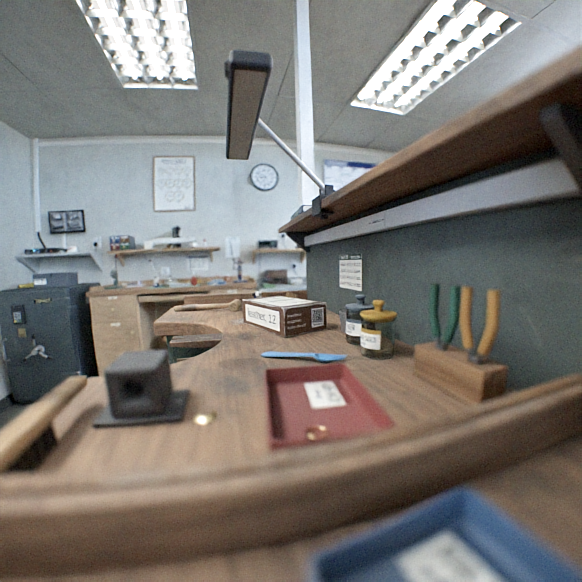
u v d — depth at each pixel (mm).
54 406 236
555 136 193
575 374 247
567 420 210
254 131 656
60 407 244
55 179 2350
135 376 274
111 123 2204
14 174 2074
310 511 150
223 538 139
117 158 2477
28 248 2297
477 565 121
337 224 888
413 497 170
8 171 1998
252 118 585
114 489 133
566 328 263
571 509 148
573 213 249
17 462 177
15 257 2119
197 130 2534
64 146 2332
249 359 499
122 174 2509
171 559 133
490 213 352
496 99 207
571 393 212
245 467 157
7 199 2006
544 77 166
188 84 1848
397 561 130
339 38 1415
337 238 832
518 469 191
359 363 464
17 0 953
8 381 1944
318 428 268
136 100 1917
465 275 407
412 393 344
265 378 346
